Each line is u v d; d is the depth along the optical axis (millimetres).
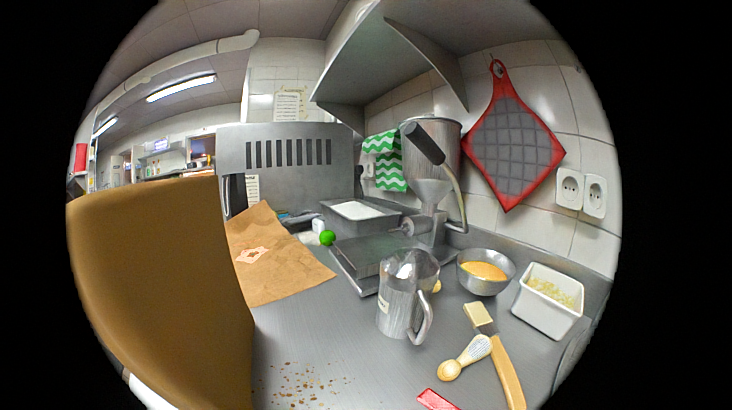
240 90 1945
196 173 2331
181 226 79
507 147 216
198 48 636
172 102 1404
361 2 514
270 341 163
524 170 188
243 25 689
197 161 2292
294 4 604
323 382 115
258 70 1058
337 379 119
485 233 293
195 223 99
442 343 147
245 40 814
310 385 110
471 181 341
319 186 793
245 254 392
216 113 2238
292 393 97
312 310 228
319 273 326
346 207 696
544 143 134
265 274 313
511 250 229
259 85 1105
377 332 184
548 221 161
